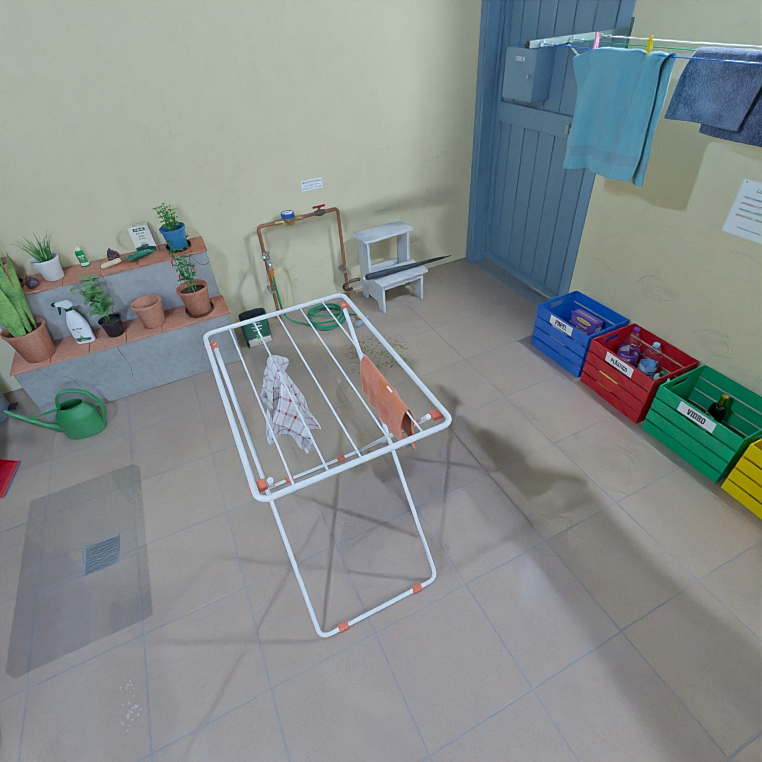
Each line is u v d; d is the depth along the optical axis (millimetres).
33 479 2383
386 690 1561
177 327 2713
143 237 2721
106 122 2399
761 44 1689
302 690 1578
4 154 2297
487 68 3009
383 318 3320
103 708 1577
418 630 1699
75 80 2255
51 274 2533
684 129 2024
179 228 2747
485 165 3420
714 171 1971
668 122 2076
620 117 1718
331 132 2910
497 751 1418
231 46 2444
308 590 1841
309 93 2731
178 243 2722
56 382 2601
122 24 2214
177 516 2150
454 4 2797
